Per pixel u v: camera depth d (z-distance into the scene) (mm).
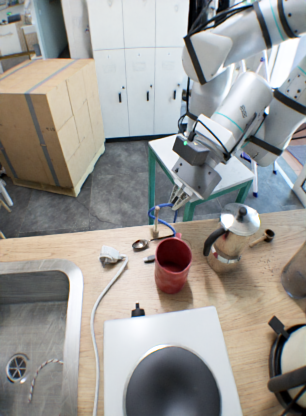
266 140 545
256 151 571
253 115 465
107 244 585
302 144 2588
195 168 521
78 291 496
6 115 1518
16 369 523
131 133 2493
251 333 435
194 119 727
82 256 561
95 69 1897
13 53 5861
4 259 552
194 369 335
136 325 395
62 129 1575
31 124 1521
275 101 501
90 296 493
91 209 1887
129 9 1680
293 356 337
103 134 2332
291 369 330
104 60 1941
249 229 422
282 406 336
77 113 1741
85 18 2047
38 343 568
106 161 2340
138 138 2588
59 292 612
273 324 407
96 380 380
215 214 1841
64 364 397
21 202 1948
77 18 2029
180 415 294
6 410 447
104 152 2451
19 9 6456
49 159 1715
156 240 592
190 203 740
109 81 2078
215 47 504
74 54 2260
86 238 598
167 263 543
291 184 2082
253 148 570
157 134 2581
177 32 1842
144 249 574
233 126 468
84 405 355
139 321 400
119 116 2338
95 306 472
